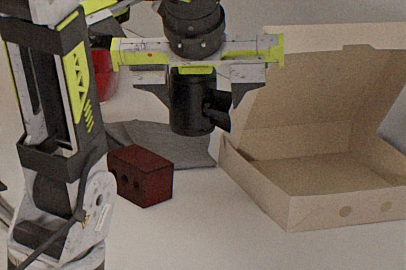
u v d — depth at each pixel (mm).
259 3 1623
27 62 911
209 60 1080
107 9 1189
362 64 1331
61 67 854
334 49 1224
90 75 885
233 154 1337
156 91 1148
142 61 1126
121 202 1295
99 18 1178
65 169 904
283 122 1397
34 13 809
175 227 1236
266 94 1340
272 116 1380
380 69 1347
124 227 1234
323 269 1149
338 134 1434
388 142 1433
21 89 906
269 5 1603
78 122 889
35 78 925
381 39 1249
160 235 1217
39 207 968
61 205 942
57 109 942
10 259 960
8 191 1320
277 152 1419
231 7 1686
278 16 1589
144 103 1615
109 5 1211
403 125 1404
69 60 851
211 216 1263
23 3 822
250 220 1255
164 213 1269
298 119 1399
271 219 1258
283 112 1378
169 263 1156
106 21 1181
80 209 914
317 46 1225
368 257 1175
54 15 827
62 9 833
